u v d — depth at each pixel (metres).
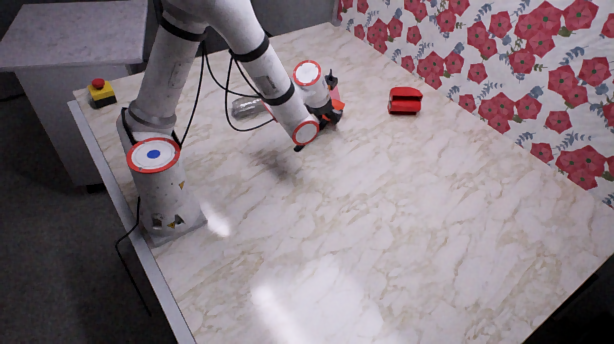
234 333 0.861
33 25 1.875
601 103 1.103
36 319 1.747
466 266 1.014
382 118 1.421
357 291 0.947
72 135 1.931
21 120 2.650
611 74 1.056
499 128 1.400
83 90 1.429
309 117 1.032
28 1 2.512
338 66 1.647
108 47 1.779
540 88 1.227
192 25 0.849
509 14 1.220
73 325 1.740
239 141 1.290
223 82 1.516
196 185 1.148
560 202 1.189
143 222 1.000
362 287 0.956
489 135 1.391
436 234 1.079
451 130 1.398
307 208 1.114
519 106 1.307
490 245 1.064
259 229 1.055
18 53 1.701
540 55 1.190
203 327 0.866
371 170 1.235
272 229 1.057
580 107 1.152
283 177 1.191
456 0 1.350
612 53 1.037
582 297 1.688
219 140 1.288
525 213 1.150
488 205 1.163
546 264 1.033
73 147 1.980
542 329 1.858
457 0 1.347
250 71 0.859
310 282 0.956
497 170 1.269
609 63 1.051
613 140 1.113
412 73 1.640
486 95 1.393
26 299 1.807
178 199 0.960
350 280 0.967
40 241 2.021
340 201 1.139
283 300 0.920
